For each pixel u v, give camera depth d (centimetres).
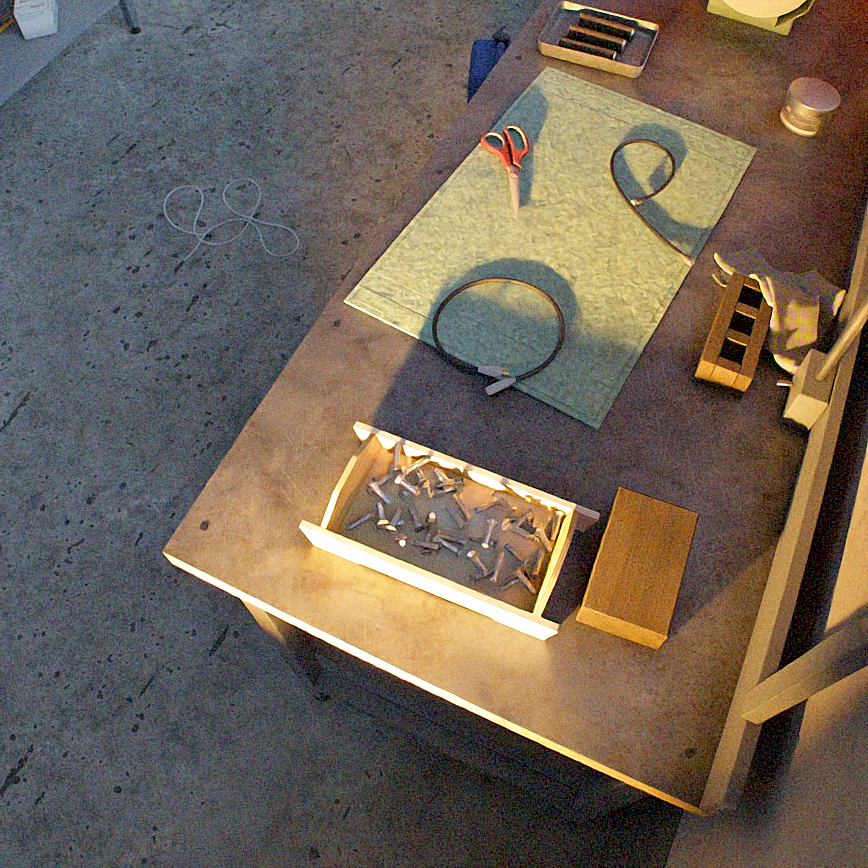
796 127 132.6
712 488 100.4
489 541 92.7
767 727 89.7
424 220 122.3
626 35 143.8
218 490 100.4
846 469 100.3
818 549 98.9
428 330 111.9
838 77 142.0
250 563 95.6
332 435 104.3
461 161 129.4
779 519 98.2
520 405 106.5
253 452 103.1
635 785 85.8
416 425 105.0
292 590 94.0
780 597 85.2
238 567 95.4
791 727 81.7
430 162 129.3
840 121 135.6
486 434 104.3
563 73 140.4
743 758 76.9
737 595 93.5
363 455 96.8
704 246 120.4
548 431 104.5
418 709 154.7
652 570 89.9
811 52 145.6
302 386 108.0
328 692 156.3
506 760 149.9
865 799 58.1
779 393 107.4
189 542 96.9
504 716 86.9
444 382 108.2
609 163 128.7
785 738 82.1
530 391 107.0
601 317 113.1
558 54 141.8
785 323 107.6
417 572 90.1
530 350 110.2
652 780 83.4
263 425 105.0
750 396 107.1
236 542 97.0
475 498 97.2
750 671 84.8
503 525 93.2
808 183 127.6
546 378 108.0
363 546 91.6
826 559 93.8
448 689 88.4
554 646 90.7
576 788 147.3
